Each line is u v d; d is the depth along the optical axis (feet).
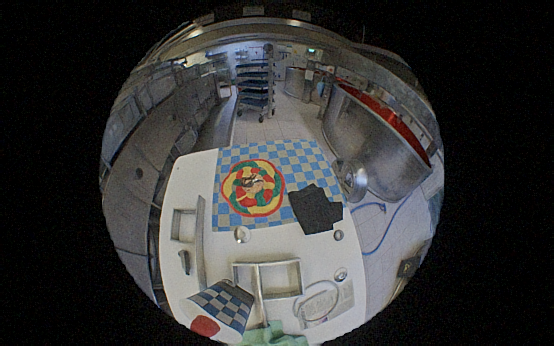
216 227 0.875
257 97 5.525
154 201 1.902
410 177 2.180
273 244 0.829
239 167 1.222
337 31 5.687
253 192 1.012
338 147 4.957
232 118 6.319
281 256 0.771
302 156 1.363
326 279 0.624
